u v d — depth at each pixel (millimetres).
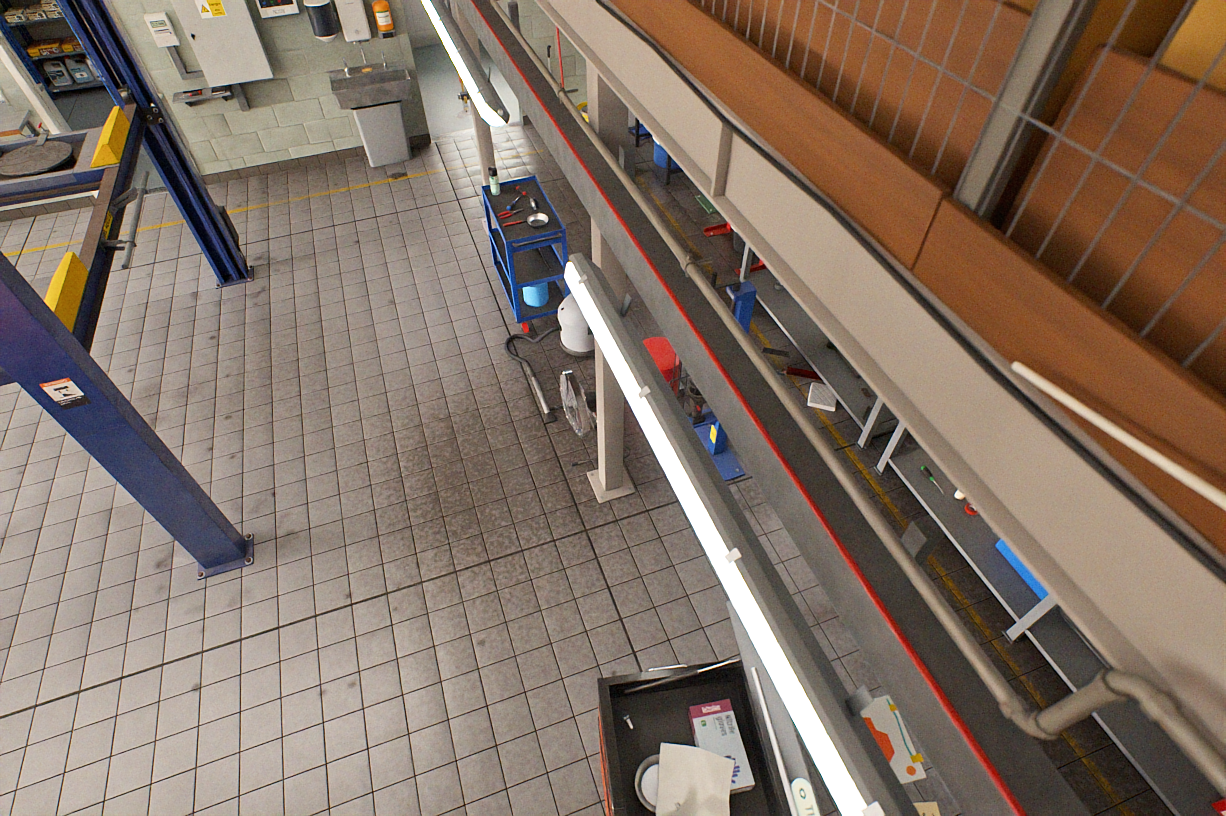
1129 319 781
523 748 3141
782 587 1413
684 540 3872
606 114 2319
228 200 6491
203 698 3320
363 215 6250
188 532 3525
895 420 4238
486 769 3083
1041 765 976
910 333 1061
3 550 3913
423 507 4058
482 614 3593
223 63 5861
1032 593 3441
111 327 5247
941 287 940
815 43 1182
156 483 3206
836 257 1195
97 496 4158
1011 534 934
